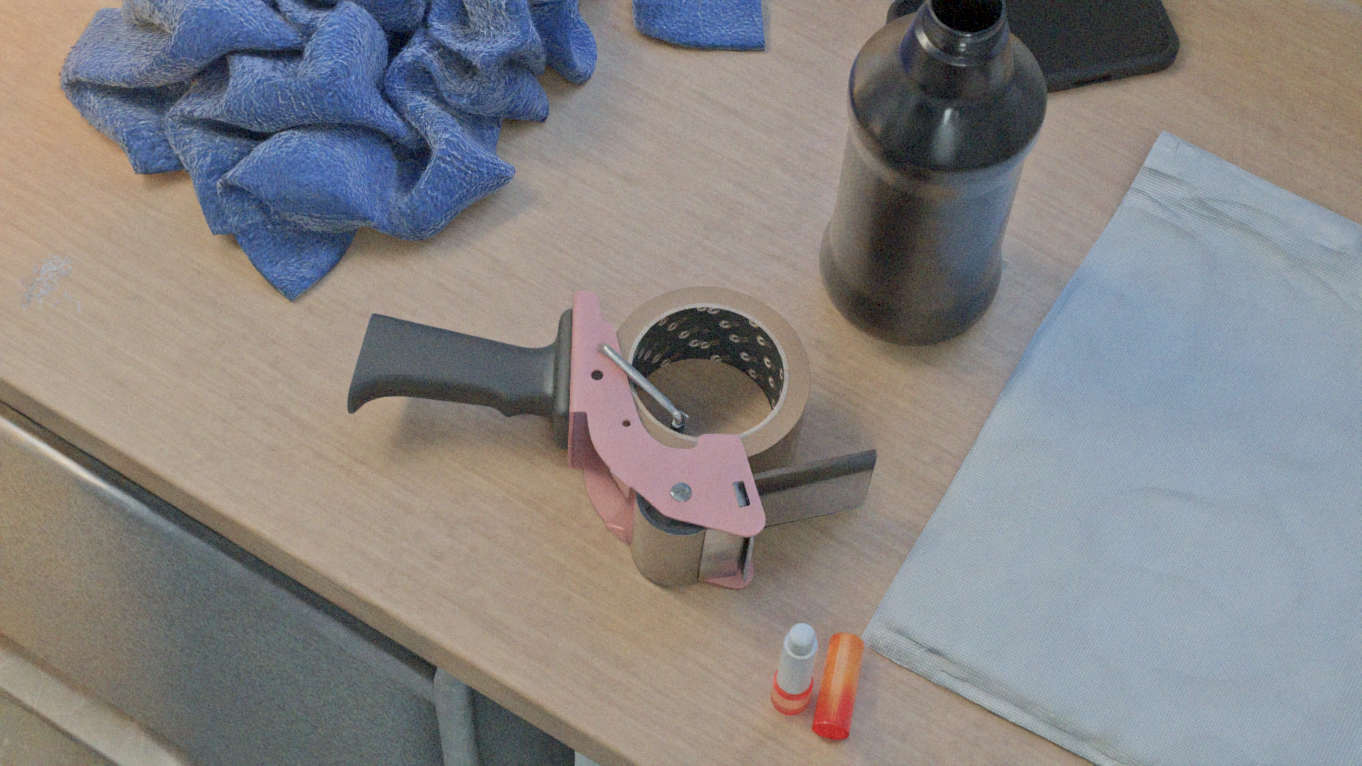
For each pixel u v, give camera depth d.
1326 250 1.212
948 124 1.039
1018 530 1.136
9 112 1.249
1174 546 1.137
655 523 1.073
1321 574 1.133
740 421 1.170
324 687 1.434
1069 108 1.276
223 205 1.194
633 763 1.080
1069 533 1.138
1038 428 1.165
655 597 1.120
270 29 1.214
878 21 1.301
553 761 1.610
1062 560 1.131
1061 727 1.088
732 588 1.121
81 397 1.163
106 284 1.197
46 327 1.183
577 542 1.133
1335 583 1.130
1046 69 1.273
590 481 1.144
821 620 1.117
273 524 1.132
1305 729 1.091
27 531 1.539
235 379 1.171
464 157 1.199
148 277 1.200
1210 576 1.130
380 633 1.302
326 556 1.124
